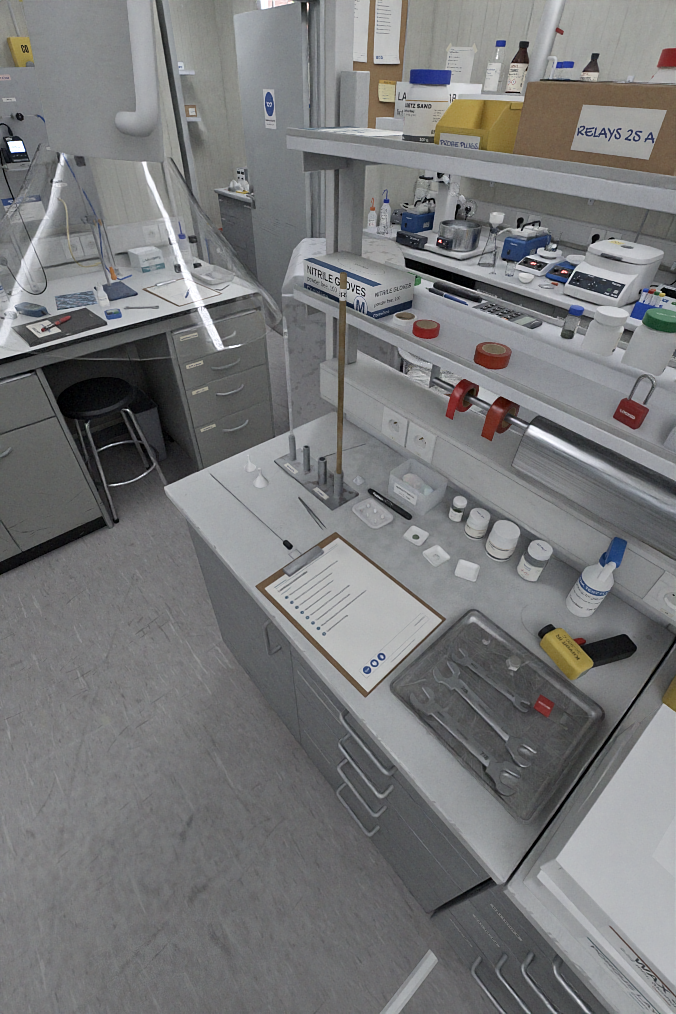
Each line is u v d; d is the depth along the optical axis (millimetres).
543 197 2727
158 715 1622
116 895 1254
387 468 1238
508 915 719
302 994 1119
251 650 1380
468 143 654
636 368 760
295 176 2951
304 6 2351
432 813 780
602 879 501
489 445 1024
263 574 970
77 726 1588
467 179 3032
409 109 720
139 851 1331
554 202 2694
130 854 1325
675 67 588
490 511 1119
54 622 1891
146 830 1369
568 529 902
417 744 726
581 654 797
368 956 1173
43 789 1443
